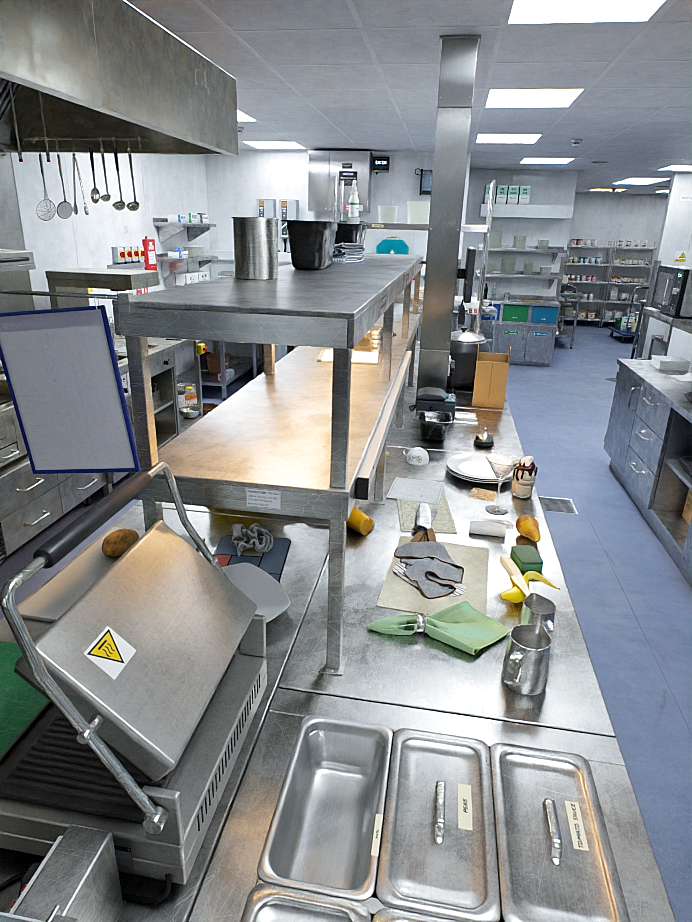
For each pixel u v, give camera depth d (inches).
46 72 76.88
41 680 28.07
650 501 149.38
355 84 142.46
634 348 364.80
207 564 42.67
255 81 142.39
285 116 186.35
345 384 41.58
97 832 30.31
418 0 89.36
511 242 333.65
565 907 33.23
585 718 46.18
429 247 117.70
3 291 42.15
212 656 37.24
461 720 45.64
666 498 147.96
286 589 61.47
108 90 90.60
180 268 248.29
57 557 29.80
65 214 155.24
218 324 41.01
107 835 30.19
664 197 467.72
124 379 156.91
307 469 47.59
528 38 105.19
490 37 105.26
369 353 90.69
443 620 56.37
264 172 273.13
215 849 35.71
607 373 327.57
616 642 110.53
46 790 34.03
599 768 41.87
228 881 33.96
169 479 42.19
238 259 59.67
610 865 35.29
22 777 34.76
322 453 51.06
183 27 104.84
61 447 46.01
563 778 41.11
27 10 72.66
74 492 142.41
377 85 142.81
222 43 113.39
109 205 202.21
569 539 147.47
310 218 276.75
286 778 40.30
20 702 44.65
